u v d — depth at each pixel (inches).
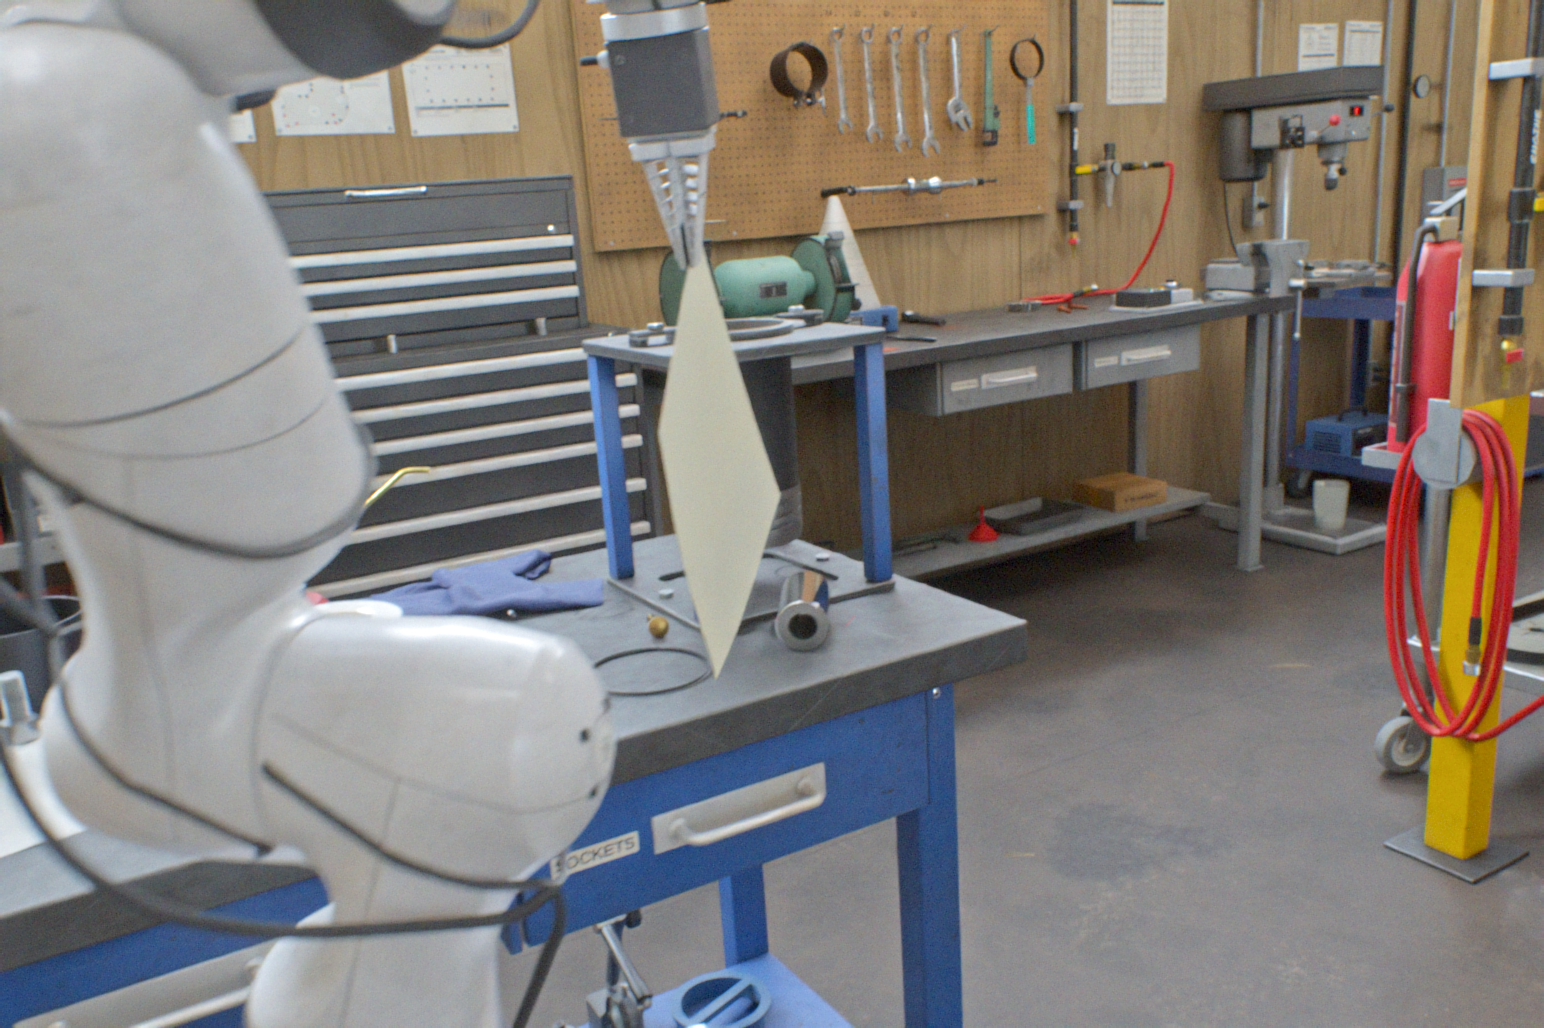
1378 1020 78.70
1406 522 91.38
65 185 15.02
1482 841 95.88
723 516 41.89
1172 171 165.41
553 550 119.91
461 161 128.57
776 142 145.03
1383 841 99.08
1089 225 172.73
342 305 111.92
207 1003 38.32
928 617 54.25
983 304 166.16
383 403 110.33
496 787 19.74
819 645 51.17
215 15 16.31
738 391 42.92
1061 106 164.92
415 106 125.21
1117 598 159.40
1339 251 200.12
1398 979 82.46
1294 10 184.49
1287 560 169.89
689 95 35.06
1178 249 182.16
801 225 148.83
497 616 58.30
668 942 92.07
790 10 142.64
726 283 126.94
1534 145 76.07
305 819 20.35
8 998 36.85
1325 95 160.67
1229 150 175.47
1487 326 81.62
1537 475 203.02
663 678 49.37
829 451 158.42
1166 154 177.33
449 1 17.79
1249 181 176.02
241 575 17.96
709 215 142.58
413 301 114.97
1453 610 91.81
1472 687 91.70
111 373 16.00
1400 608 93.00
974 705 129.92
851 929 92.14
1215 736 119.19
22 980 36.95
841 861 101.55
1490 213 79.39
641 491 124.70
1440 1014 78.86
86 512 17.22
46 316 15.55
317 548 18.69
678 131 35.58
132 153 15.35
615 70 35.15
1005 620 53.24
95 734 20.51
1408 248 208.75
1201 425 191.92
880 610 55.56
